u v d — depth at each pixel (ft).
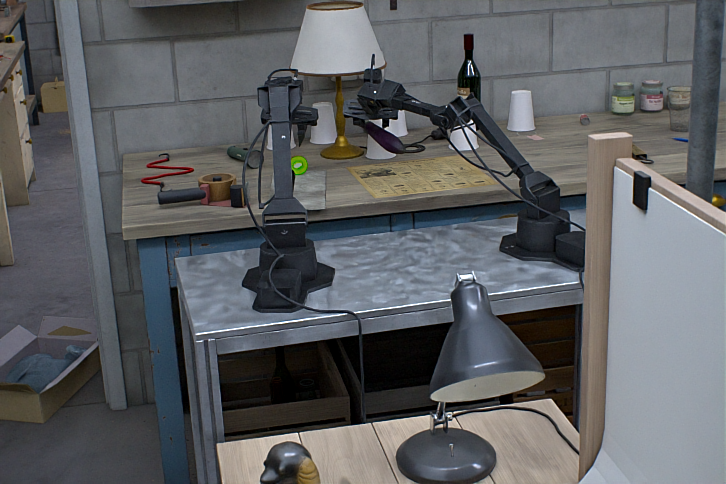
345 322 7.624
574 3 11.533
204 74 11.004
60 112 26.649
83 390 12.402
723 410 4.126
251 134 11.297
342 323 7.621
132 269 11.500
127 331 11.707
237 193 9.122
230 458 5.977
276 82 8.977
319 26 10.030
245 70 11.072
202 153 10.955
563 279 8.032
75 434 11.443
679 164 9.879
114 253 11.407
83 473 10.697
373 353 11.596
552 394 10.303
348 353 11.539
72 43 10.611
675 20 11.817
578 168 9.888
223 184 9.320
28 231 17.954
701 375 4.273
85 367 12.552
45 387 11.791
